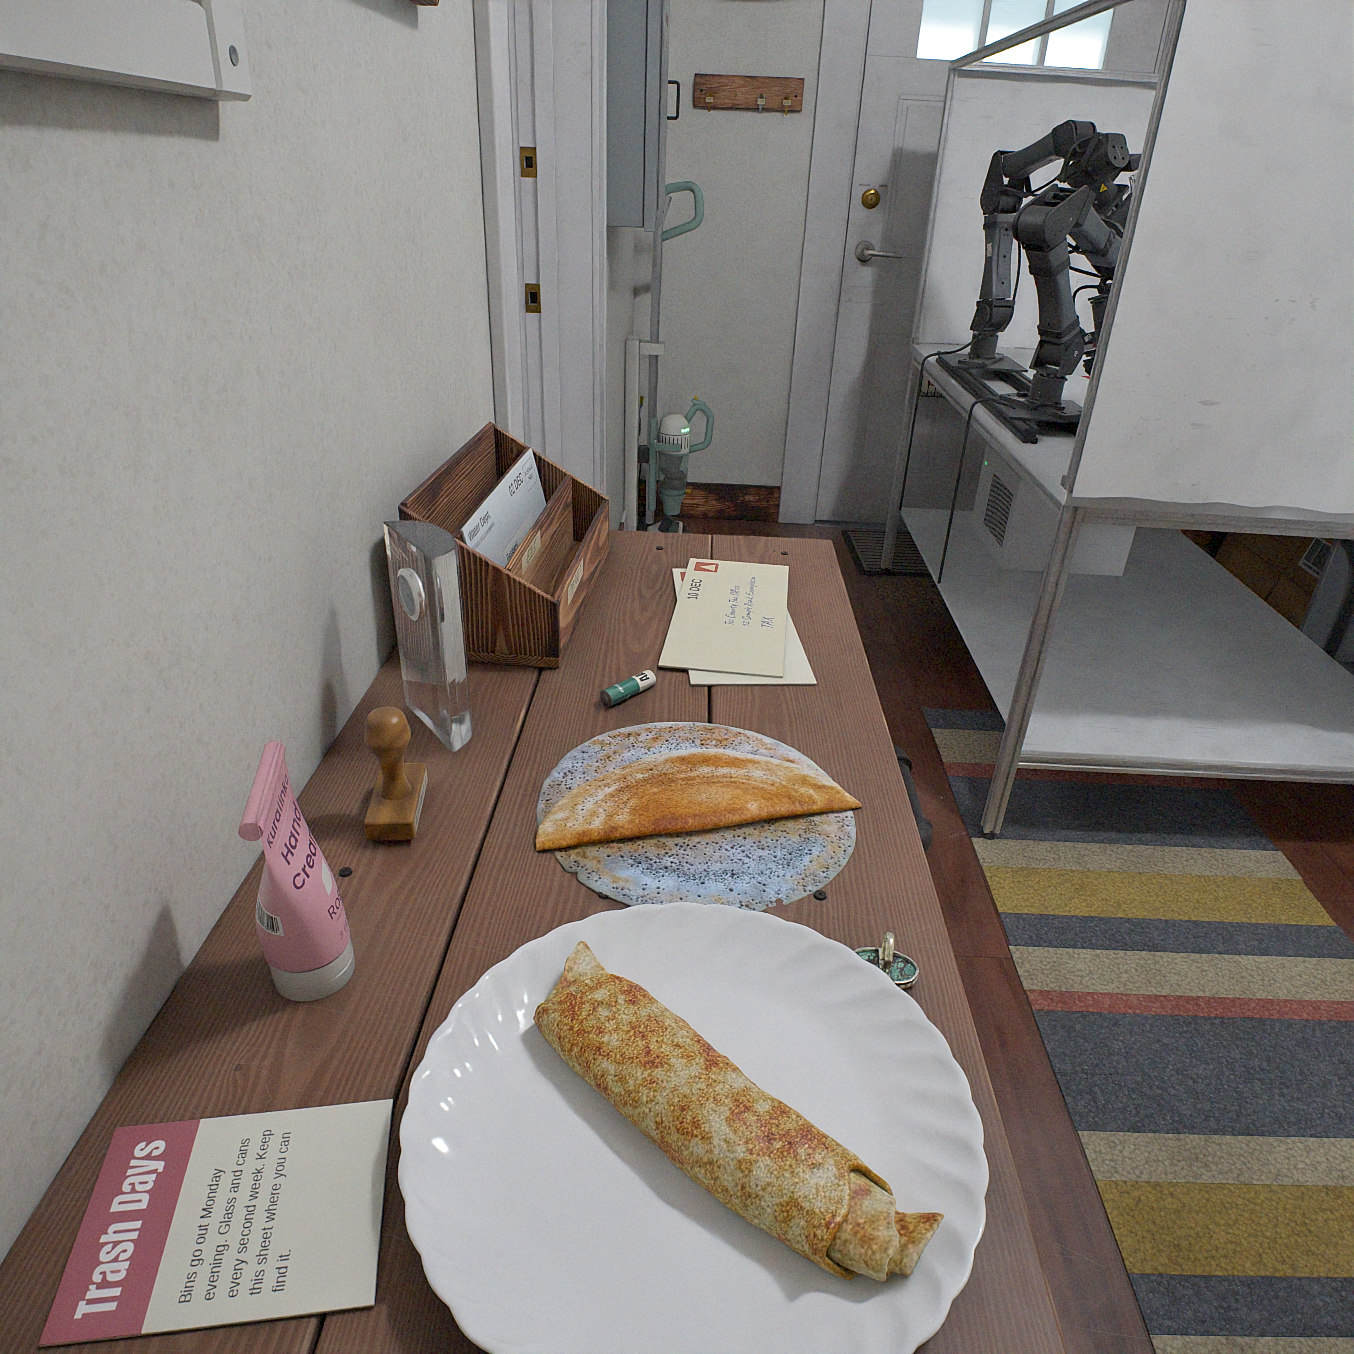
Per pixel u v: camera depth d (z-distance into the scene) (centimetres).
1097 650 215.1
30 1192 36.3
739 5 270.3
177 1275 34.1
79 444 37.6
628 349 287.4
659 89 218.5
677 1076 39.7
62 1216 36.0
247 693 53.6
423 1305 34.0
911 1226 34.7
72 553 37.6
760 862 56.5
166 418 43.8
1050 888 175.8
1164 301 134.2
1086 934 165.3
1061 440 180.1
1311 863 184.8
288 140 54.5
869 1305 33.6
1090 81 241.2
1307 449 144.5
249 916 51.1
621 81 200.6
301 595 60.4
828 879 55.4
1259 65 119.0
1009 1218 37.6
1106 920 168.5
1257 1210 120.4
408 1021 45.4
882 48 274.2
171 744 45.8
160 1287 33.7
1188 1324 107.7
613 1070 40.4
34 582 35.4
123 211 39.4
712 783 62.4
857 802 61.8
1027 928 166.2
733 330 317.3
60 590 36.9
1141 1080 138.3
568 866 55.7
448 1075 41.0
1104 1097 135.6
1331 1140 129.7
